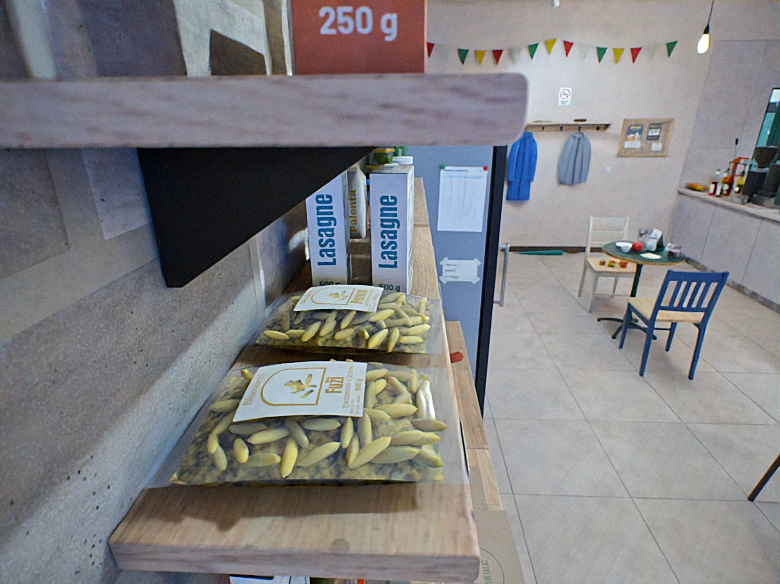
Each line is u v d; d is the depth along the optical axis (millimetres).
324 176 318
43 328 242
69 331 260
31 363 234
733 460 2457
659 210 5846
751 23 4991
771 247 4289
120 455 306
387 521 303
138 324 326
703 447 2553
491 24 5111
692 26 5028
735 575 1849
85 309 273
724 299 4551
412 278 731
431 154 1935
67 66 259
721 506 2172
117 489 303
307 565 289
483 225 2048
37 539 238
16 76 224
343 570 289
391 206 603
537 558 1927
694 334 3843
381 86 176
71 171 264
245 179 321
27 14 232
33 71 237
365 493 325
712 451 2523
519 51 5178
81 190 272
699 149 5532
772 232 4279
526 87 174
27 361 231
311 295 541
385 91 177
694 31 5046
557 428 2716
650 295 4666
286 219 716
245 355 513
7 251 220
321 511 311
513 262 5725
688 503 2190
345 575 291
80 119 186
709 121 5402
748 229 4584
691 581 1827
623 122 5439
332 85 177
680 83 5257
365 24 188
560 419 2797
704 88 5266
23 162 228
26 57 232
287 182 321
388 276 644
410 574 288
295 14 186
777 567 1880
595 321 4097
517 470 2401
